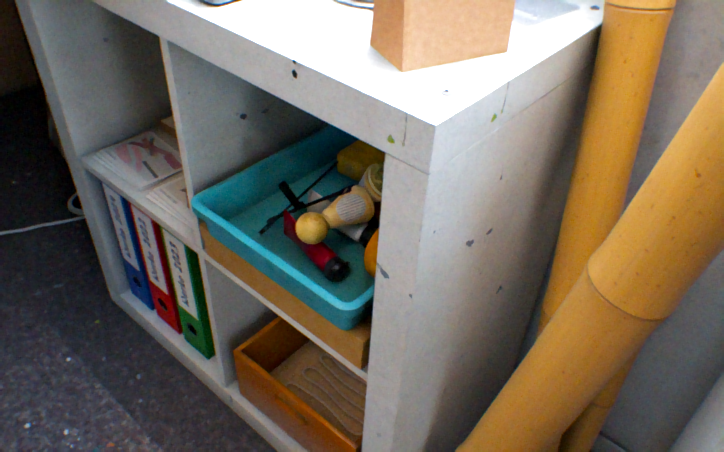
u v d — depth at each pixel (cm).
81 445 112.5
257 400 111.5
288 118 95.0
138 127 117.6
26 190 168.2
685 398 96.3
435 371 81.3
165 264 113.9
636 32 63.7
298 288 74.5
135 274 126.9
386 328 69.5
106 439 113.6
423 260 61.2
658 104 77.8
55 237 154.5
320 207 88.7
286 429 109.0
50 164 177.7
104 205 120.1
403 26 54.7
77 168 113.3
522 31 65.3
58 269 146.1
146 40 110.4
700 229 50.1
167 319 126.8
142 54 111.1
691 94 74.6
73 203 164.8
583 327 61.6
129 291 134.8
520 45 62.6
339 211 81.0
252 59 62.5
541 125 68.6
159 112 119.7
